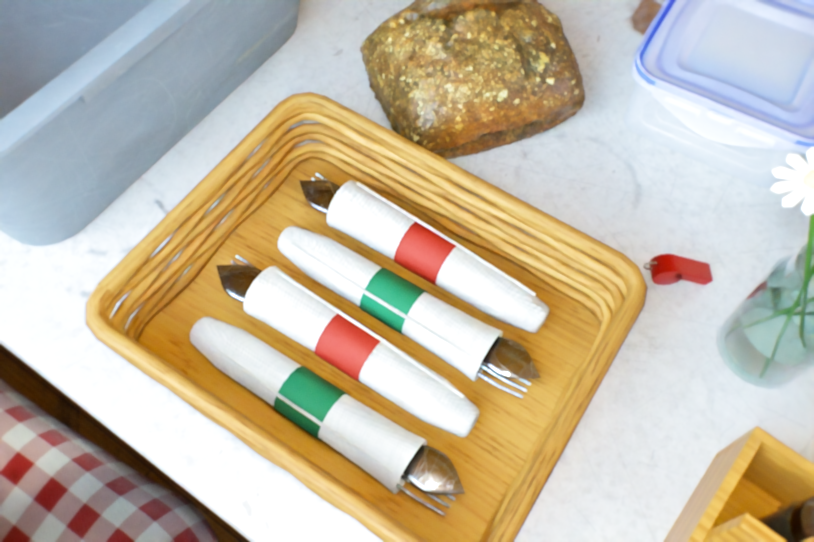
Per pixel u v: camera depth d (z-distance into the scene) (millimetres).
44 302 531
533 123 600
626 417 501
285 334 507
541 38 572
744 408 506
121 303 485
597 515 468
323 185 552
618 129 626
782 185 356
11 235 532
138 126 537
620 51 671
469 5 580
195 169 593
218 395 495
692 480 481
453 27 558
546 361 514
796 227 581
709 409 505
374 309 505
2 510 734
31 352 512
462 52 553
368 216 529
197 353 510
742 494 472
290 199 575
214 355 483
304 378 468
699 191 596
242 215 558
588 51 670
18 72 633
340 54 660
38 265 546
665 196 592
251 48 610
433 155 519
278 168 569
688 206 588
